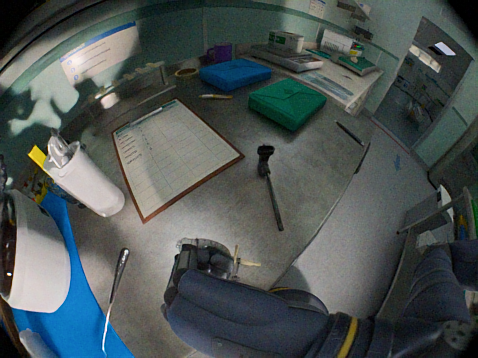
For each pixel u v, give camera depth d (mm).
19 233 78
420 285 81
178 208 260
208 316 70
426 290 63
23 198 120
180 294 79
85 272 181
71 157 140
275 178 298
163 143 327
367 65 912
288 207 271
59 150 115
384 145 1801
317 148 346
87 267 186
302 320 61
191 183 280
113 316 155
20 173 236
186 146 323
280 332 58
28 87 138
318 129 383
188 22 435
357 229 1170
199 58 559
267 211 265
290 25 759
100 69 341
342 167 324
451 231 1097
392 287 730
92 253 201
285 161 320
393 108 2710
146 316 167
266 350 54
